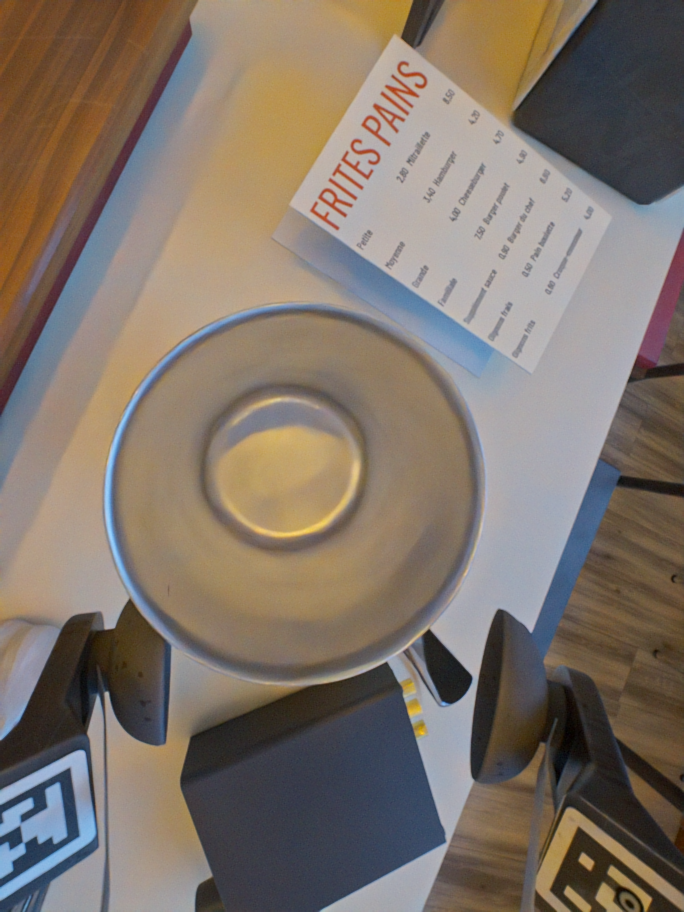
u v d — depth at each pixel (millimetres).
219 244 193
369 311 210
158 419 88
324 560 150
